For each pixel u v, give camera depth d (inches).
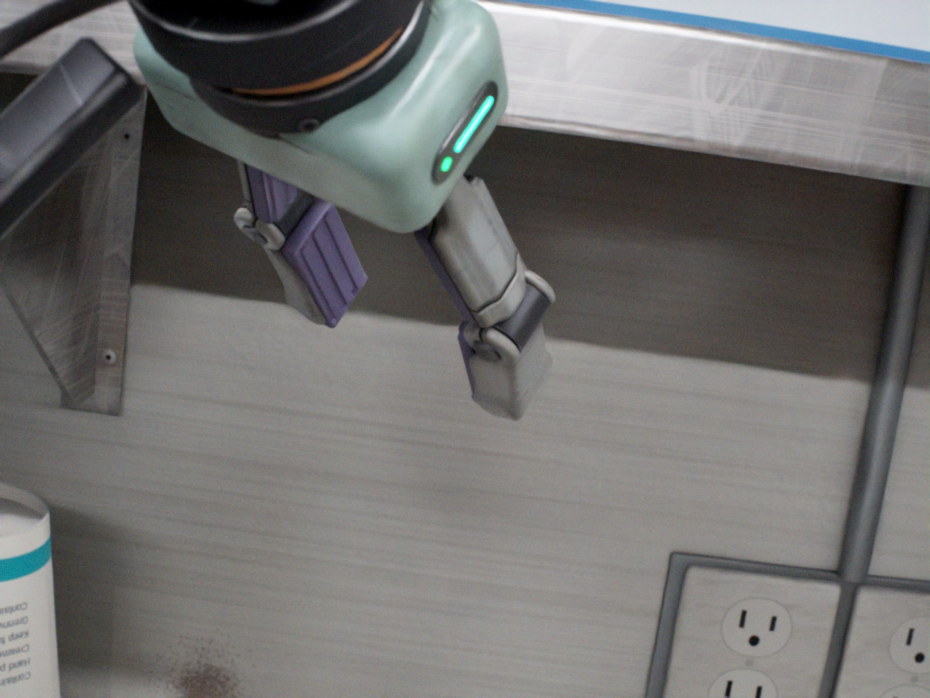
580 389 26.51
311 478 27.22
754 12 19.04
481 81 8.39
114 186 26.26
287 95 7.84
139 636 28.13
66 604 28.13
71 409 27.34
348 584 27.57
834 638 26.89
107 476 27.54
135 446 27.38
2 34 6.66
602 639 27.39
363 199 8.45
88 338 26.24
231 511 27.47
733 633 26.63
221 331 26.82
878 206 25.47
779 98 14.85
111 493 27.60
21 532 22.06
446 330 26.50
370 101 8.01
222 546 27.62
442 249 9.55
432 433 26.88
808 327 25.98
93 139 7.34
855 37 18.92
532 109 15.07
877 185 25.40
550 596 27.31
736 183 25.60
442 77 8.09
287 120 7.99
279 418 27.05
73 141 7.23
